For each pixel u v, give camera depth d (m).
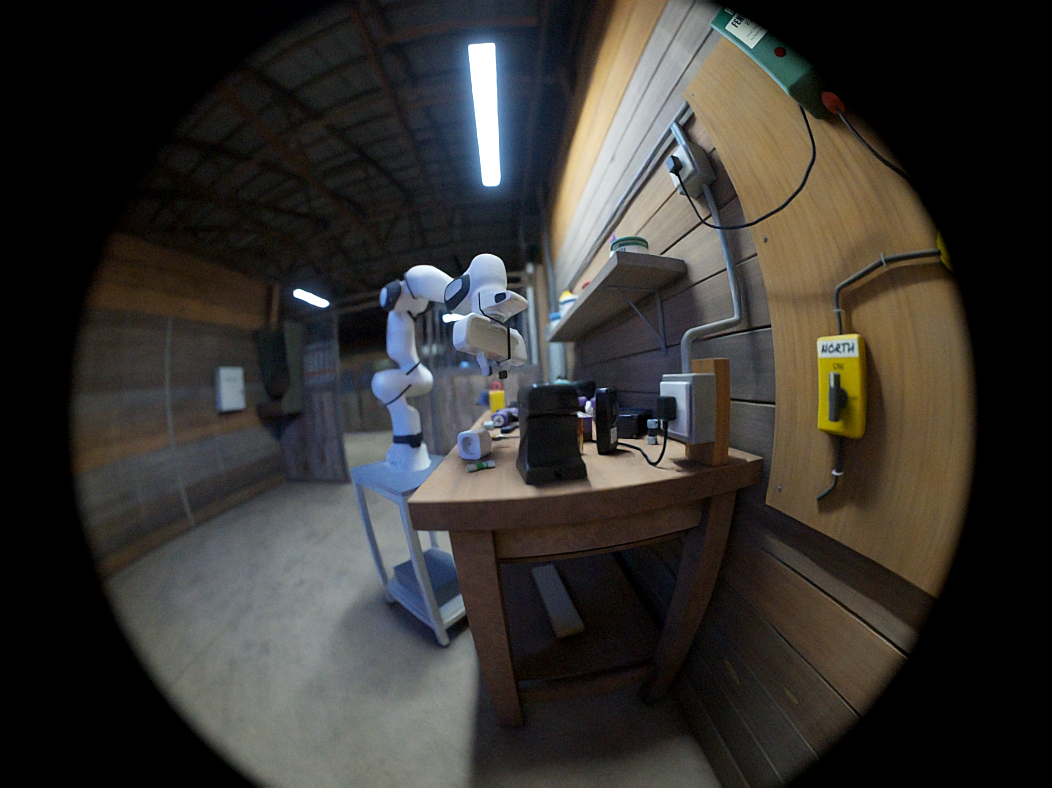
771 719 0.142
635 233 0.792
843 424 0.191
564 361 2.245
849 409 0.180
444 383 2.976
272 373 2.778
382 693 0.581
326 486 2.898
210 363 1.692
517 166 4.157
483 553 0.420
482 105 0.824
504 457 0.597
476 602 0.432
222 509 1.724
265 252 4.819
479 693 0.650
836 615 0.147
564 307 1.326
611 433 0.561
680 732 0.357
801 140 0.104
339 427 2.968
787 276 0.268
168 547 0.794
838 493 0.206
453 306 0.658
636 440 0.657
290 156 1.227
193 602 0.533
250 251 4.205
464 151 3.357
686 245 0.546
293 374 2.695
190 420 1.416
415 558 0.815
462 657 0.828
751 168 0.238
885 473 0.124
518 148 3.201
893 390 0.114
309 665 0.595
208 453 1.649
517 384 3.010
